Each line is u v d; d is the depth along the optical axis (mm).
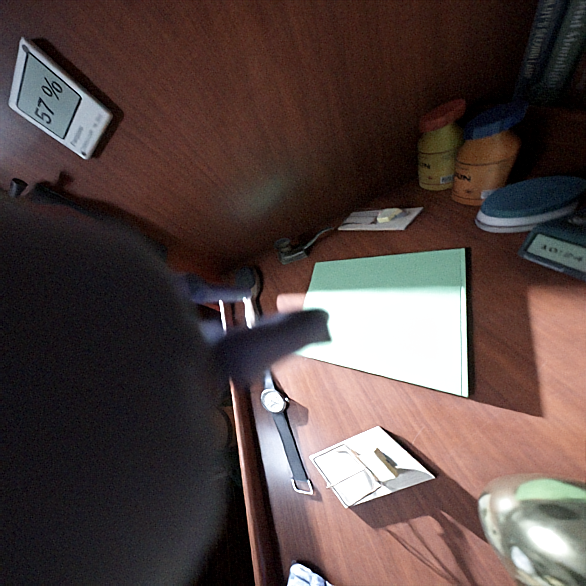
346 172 329
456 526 162
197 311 1827
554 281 192
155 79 230
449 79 233
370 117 264
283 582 206
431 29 201
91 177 331
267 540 226
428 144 257
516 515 102
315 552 202
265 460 271
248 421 308
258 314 398
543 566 89
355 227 359
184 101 248
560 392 162
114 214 398
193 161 311
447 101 251
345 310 294
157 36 203
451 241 261
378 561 176
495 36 206
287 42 207
